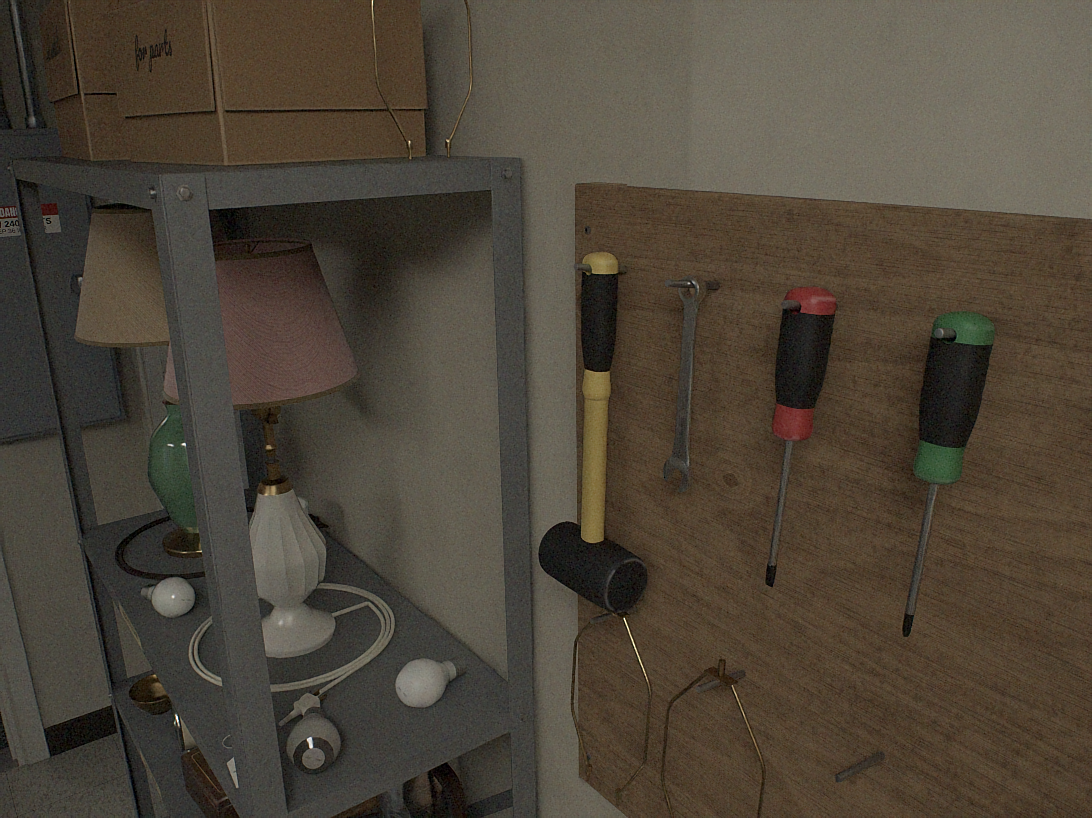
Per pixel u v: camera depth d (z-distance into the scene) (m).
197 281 0.735
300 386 1.042
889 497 0.608
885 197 0.599
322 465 1.538
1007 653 0.560
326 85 0.873
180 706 1.101
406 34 0.921
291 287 1.039
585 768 0.911
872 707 0.654
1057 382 0.503
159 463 1.421
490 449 1.077
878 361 0.594
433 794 1.154
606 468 0.854
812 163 0.639
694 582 0.785
